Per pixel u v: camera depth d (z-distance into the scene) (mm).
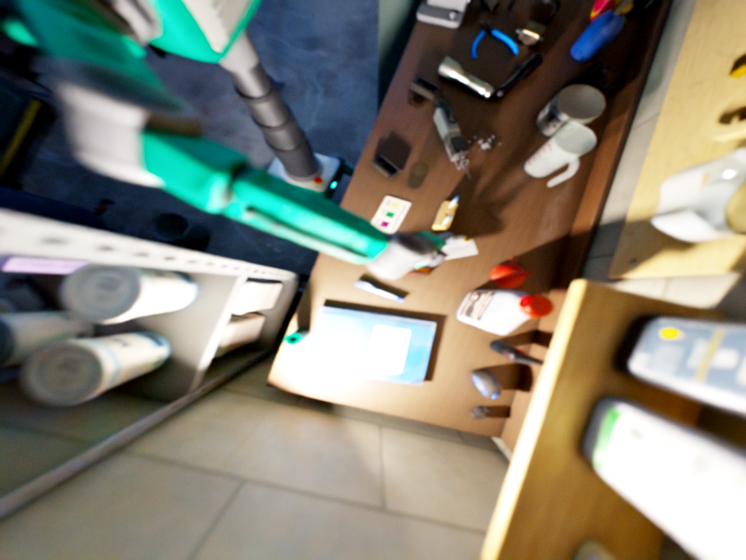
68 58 190
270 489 349
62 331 437
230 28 454
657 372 252
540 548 284
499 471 505
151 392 484
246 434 449
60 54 207
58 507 270
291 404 583
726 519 176
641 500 226
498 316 427
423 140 632
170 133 217
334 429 523
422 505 380
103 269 378
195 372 488
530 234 618
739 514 172
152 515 283
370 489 388
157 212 1521
